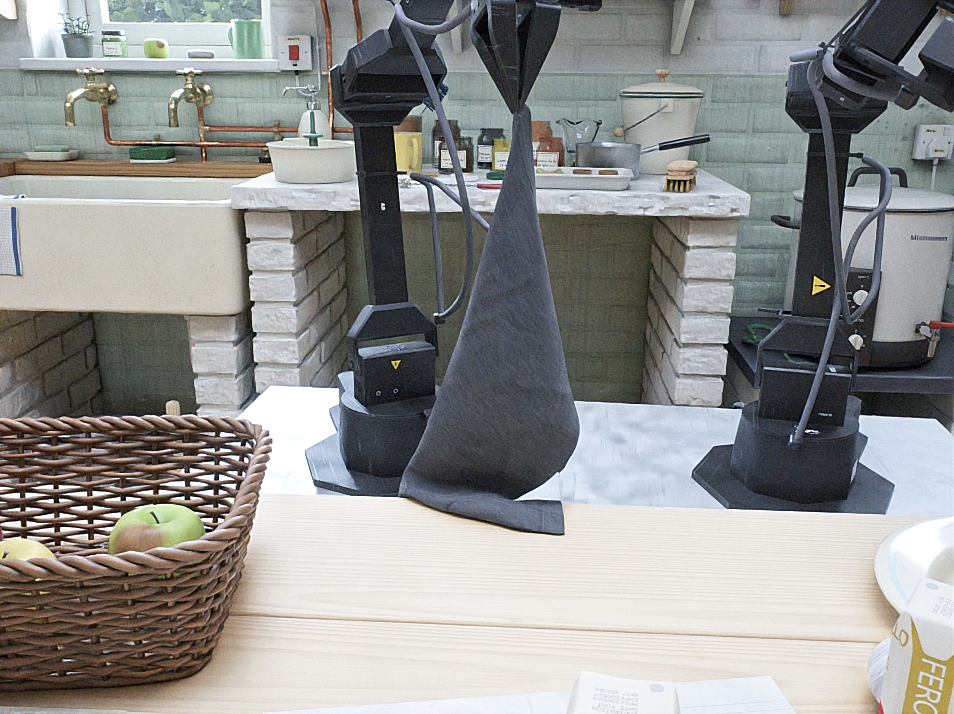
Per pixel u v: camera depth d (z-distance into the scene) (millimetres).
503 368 695
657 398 2260
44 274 1951
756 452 958
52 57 2455
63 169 2346
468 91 2318
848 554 670
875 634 573
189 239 1905
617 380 2530
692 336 1919
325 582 627
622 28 2253
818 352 948
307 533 694
